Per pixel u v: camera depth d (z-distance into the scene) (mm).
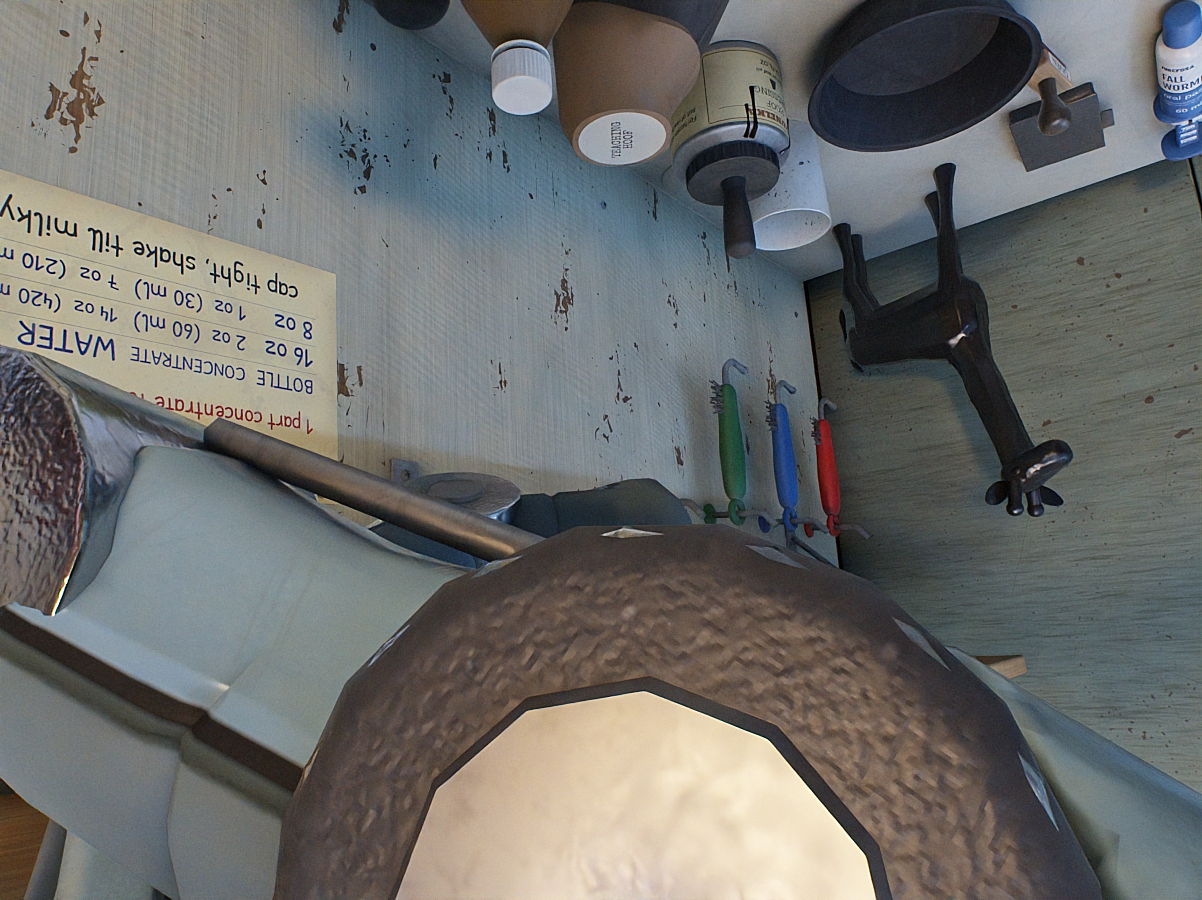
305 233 508
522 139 696
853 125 717
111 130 426
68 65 415
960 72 689
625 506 98
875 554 1054
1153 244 894
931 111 711
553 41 556
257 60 504
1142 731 848
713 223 946
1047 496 796
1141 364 888
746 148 638
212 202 463
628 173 820
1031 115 751
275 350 477
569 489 660
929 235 1008
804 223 804
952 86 697
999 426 793
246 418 455
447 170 618
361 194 549
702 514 669
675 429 800
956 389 1013
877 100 719
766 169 656
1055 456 747
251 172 486
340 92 551
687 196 883
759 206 748
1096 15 644
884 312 909
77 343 394
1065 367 937
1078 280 939
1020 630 934
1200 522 837
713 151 645
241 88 491
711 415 859
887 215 951
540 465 638
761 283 1017
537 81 420
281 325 483
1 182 381
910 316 873
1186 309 867
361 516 503
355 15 574
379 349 537
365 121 563
